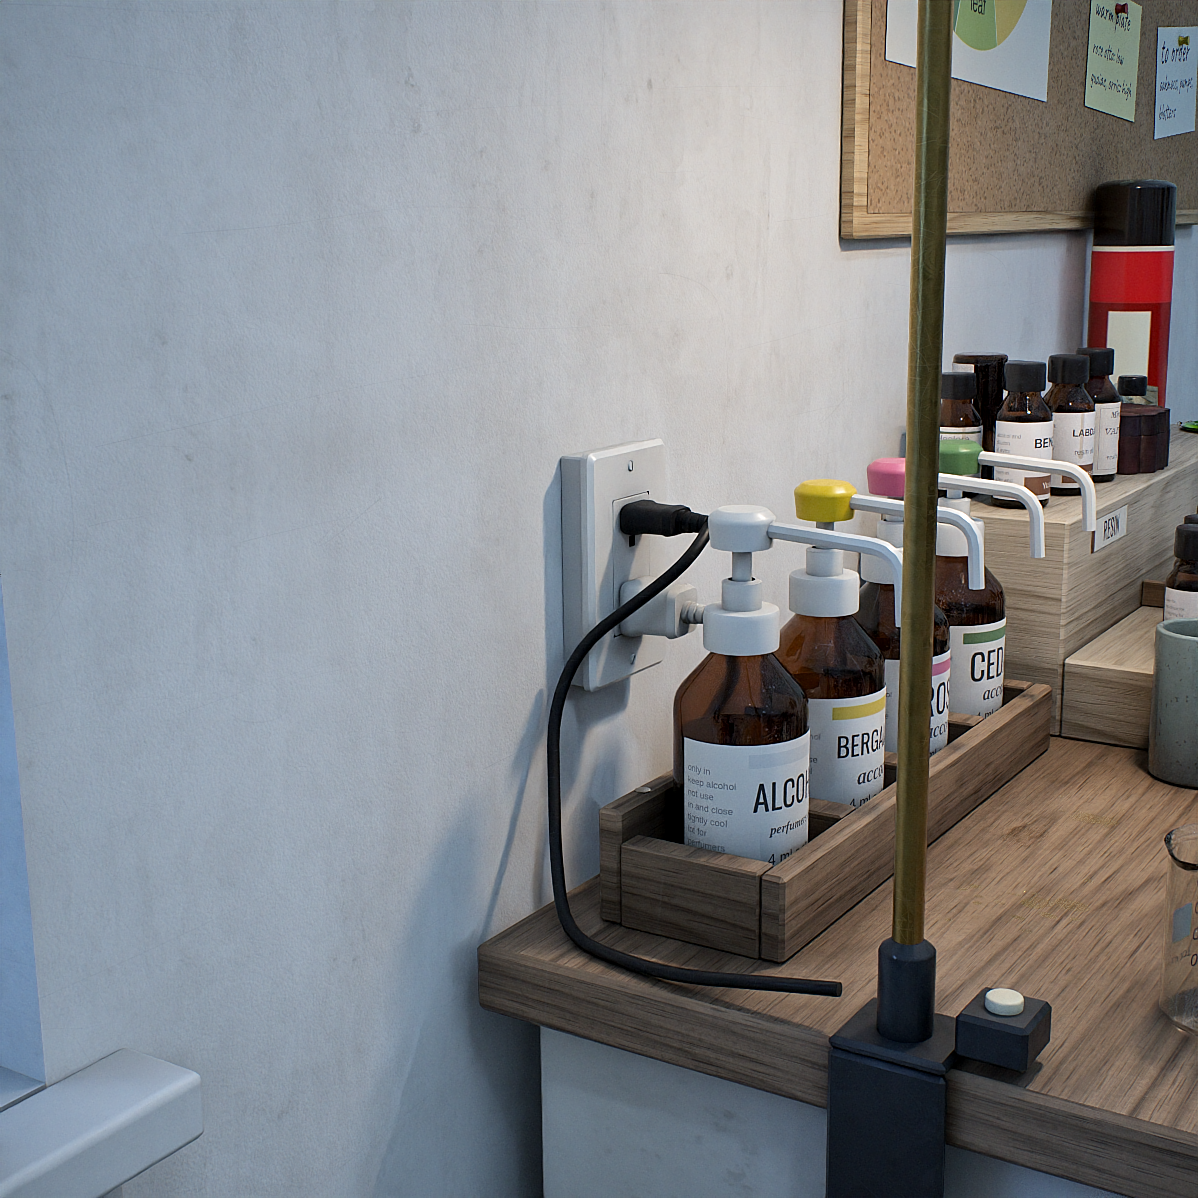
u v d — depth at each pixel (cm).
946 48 58.0
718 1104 72.9
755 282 94.9
